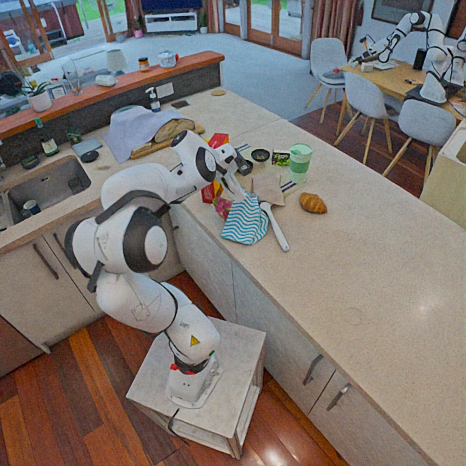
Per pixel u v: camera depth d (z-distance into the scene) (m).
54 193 1.777
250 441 1.499
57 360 1.806
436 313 0.963
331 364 0.915
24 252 1.345
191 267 1.896
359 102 2.727
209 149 0.966
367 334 0.933
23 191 1.648
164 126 1.623
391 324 0.950
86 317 1.839
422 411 0.767
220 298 1.681
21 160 1.678
